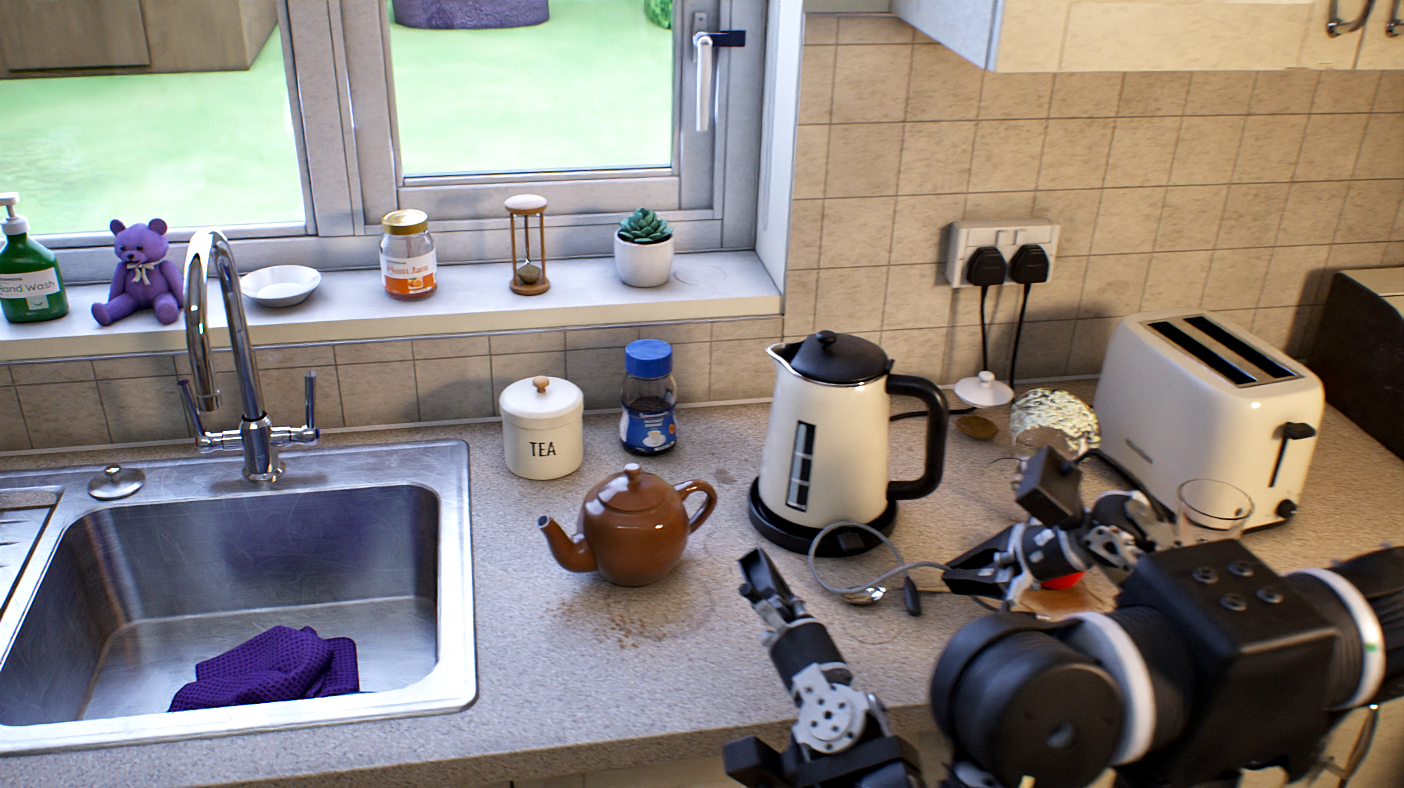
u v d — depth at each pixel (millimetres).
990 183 1564
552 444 1450
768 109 1530
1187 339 1452
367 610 1504
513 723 1108
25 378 1448
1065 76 1508
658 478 1290
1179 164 1602
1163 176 1607
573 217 1666
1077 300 1680
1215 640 748
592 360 1584
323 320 1499
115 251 1474
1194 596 777
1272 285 1732
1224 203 1646
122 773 1038
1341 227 1704
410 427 1579
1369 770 1412
